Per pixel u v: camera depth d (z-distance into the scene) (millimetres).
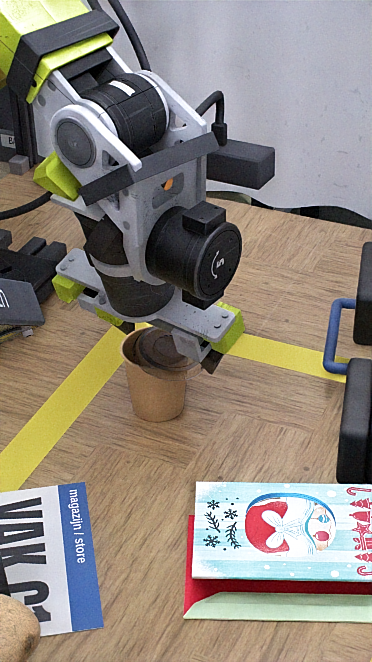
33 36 706
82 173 723
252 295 1085
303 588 773
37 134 1335
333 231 1186
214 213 724
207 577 742
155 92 731
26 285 595
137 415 935
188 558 798
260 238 1176
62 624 750
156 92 732
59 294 888
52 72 708
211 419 929
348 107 1157
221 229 726
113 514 838
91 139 699
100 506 846
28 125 1291
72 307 1073
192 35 1161
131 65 1243
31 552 805
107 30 741
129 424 926
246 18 1135
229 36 1157
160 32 1184
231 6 1137
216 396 955
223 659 726
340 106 1160
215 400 950
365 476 853
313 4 1094
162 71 1210
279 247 1160
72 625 749
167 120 745
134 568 793
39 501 849
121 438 911
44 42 707
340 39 1117
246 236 1180
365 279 999
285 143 1183
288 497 804
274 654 728
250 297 1082
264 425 922
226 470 877
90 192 722
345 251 1151
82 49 726
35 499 851
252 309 1065
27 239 1183
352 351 1006
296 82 1141
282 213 1221
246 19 1136
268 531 776
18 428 924
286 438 908
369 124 1149
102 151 701
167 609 761
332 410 936
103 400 953
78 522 830
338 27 1109
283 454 891
